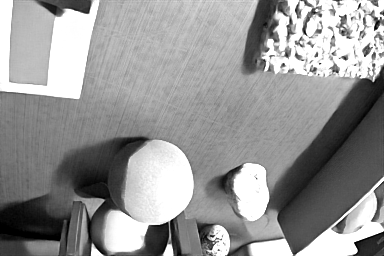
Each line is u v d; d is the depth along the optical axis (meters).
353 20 0.132
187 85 0.146
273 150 0.202
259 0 0.123
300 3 0.120
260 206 0.213
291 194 0.258
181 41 0.128
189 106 0.155
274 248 0.316
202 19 0.123
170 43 0.128
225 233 0.243
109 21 0.113
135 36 0.121
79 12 0.104
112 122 0.149
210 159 0.190
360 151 0.202
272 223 0.294
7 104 0.124
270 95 0.165
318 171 0.243
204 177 0.202
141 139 0.163
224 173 0.205
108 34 0.117
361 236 0.307
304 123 0.190
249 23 0.130
